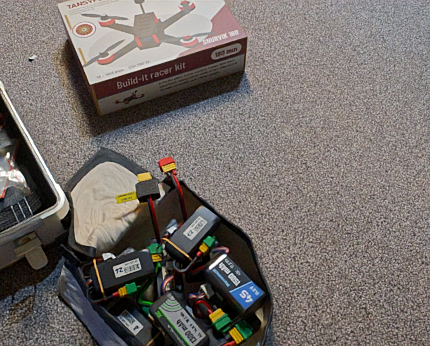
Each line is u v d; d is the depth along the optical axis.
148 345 0.564
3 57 0.850
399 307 0.623
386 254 0.661
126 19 0.797
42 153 0.744
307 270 0.648
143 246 0.660
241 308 0.558
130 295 0.578
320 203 0.702
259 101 0.802
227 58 0.798
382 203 0.703
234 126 0.774
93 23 0.791
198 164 0.735
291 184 0.718
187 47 0.764
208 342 0.554
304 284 0.638
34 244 0.580
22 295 0.627
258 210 0.695
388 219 0.689
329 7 0.927
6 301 0.622
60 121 0.777
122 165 0.728
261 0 0.936
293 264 0.652
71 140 0.757
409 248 0.666
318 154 0.747
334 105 0.799
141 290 0.596
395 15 0.917
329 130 0.772
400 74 0.837
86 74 0.732
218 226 0.626
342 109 0.795
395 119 0.785
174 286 0.602
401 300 0.627
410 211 0.696
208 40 0.772
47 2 0.928
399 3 0.935
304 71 0.839
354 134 0.768
